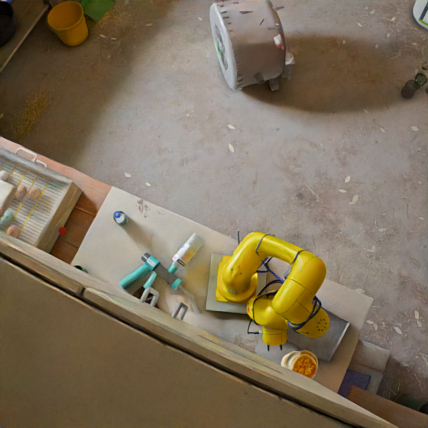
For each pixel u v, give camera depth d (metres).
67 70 2.774
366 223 2.365
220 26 2.222
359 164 2.471
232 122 2.590
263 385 0.393
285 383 0.392
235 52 2.205
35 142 2.623
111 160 2.555
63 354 0.406
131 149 2.570
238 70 2.276
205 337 0.569
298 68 2.684
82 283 0.441
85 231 1.595
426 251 2.299
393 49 2.703
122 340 0.408
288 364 1.206
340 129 2.543
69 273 0.524
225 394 0.389
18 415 0.390
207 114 2.615
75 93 2.714
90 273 1.444
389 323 2.197
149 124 2.614
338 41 2.737
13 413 0.390
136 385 0.395
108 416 0.387
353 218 2.377
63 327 0.414
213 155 2.531
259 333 1.255
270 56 2.274
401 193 2.406
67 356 0.406
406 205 2.383
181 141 2.569
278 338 1.239
